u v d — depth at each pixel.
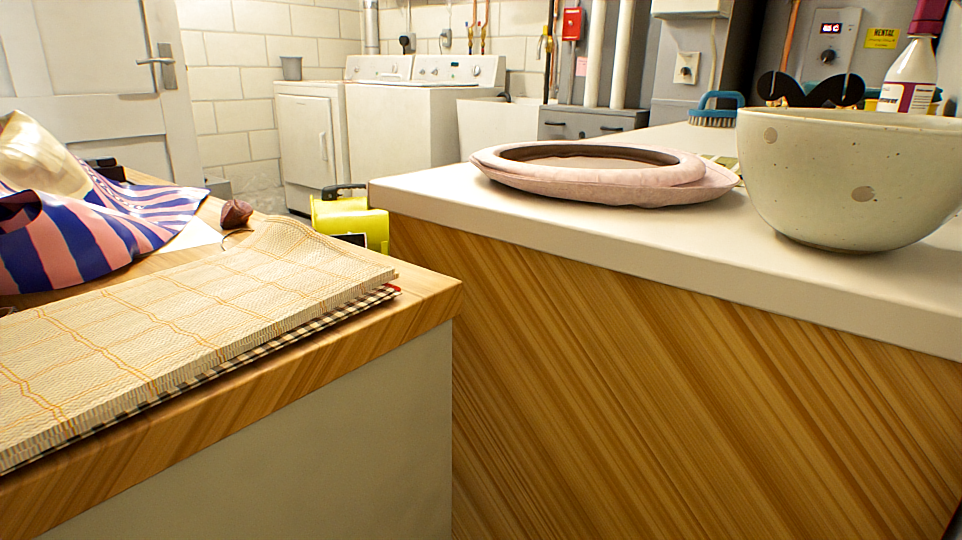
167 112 1.746
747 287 0.321
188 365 0.245
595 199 0.438
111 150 1.650
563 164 0.556
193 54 2.938
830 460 0.321
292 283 0.338
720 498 0.377
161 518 0.244
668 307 0.362
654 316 0.371
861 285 0.290
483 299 0.474
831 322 0.297
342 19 3.655
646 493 0.418
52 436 0.199
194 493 0.255
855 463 0.312
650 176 0.449
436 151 2.713
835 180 0.298
